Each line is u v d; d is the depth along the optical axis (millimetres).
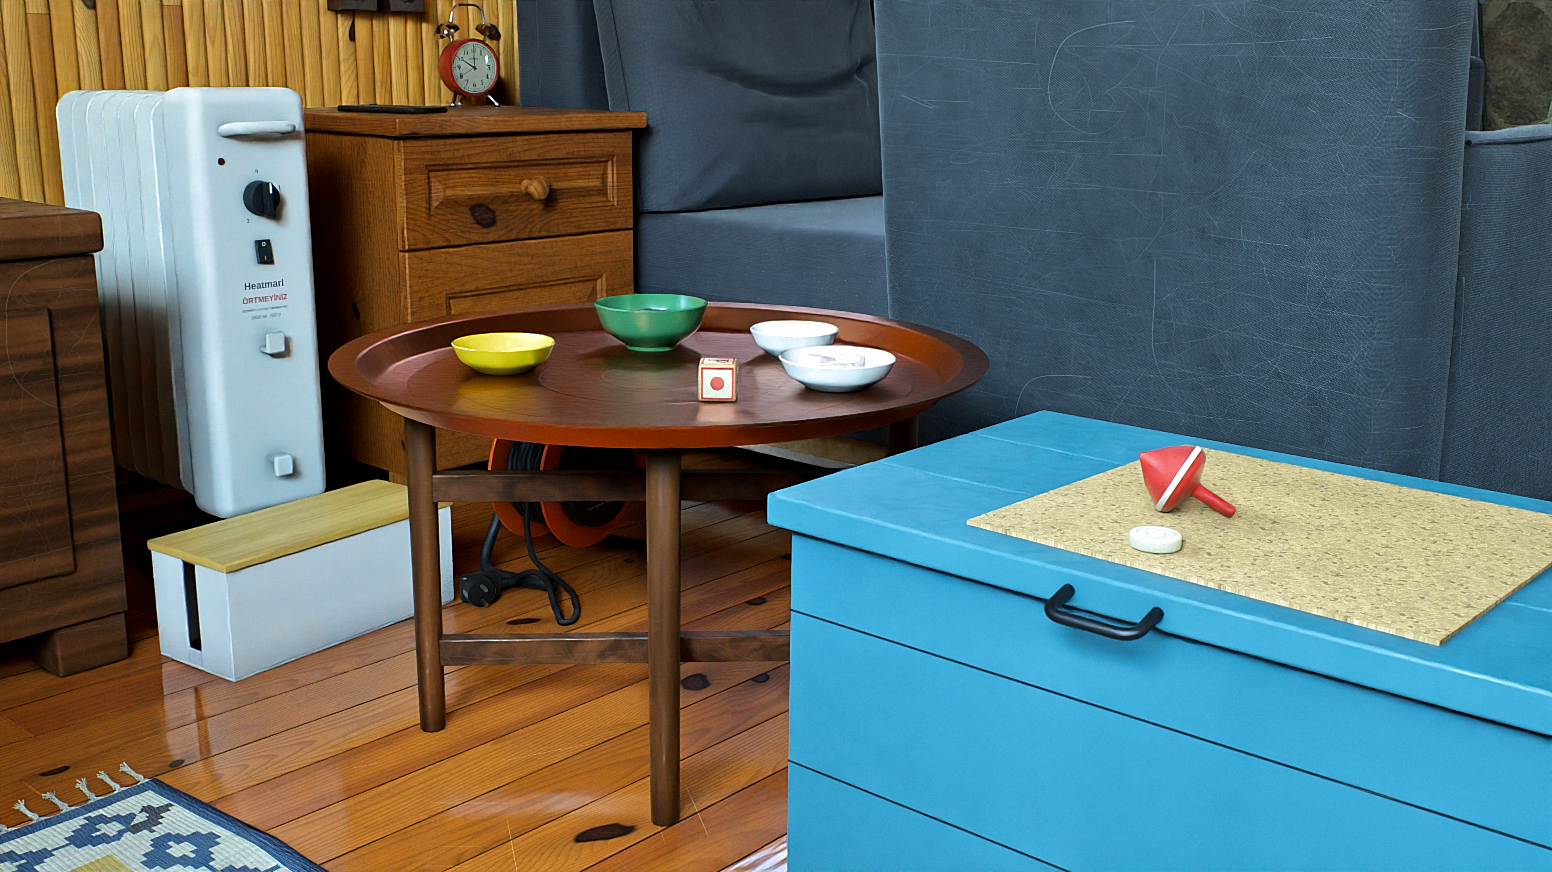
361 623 1788
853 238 2194
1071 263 1718
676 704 1332
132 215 1942
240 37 2280
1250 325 1583
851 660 1090
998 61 1712
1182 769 927
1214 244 1587
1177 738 926
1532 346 1703
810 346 1550
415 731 1541
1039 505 1064
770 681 1676
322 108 2329
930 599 1033
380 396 1262
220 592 1635
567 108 2531
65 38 2090
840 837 1128
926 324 1898
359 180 2124
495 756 1488
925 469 1166
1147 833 952
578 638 1529
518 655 1528
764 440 1230
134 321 2011
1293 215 1514
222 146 1820
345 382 1314
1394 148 1430
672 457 1275
